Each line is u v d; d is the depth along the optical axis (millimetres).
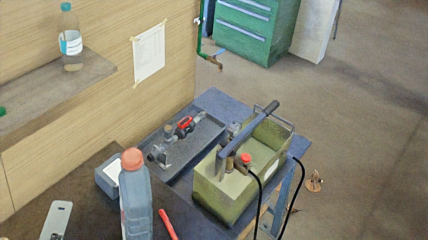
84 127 1502
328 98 3188
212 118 1931
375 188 2469
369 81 3394
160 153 1669
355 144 2767
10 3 1071
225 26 3631
